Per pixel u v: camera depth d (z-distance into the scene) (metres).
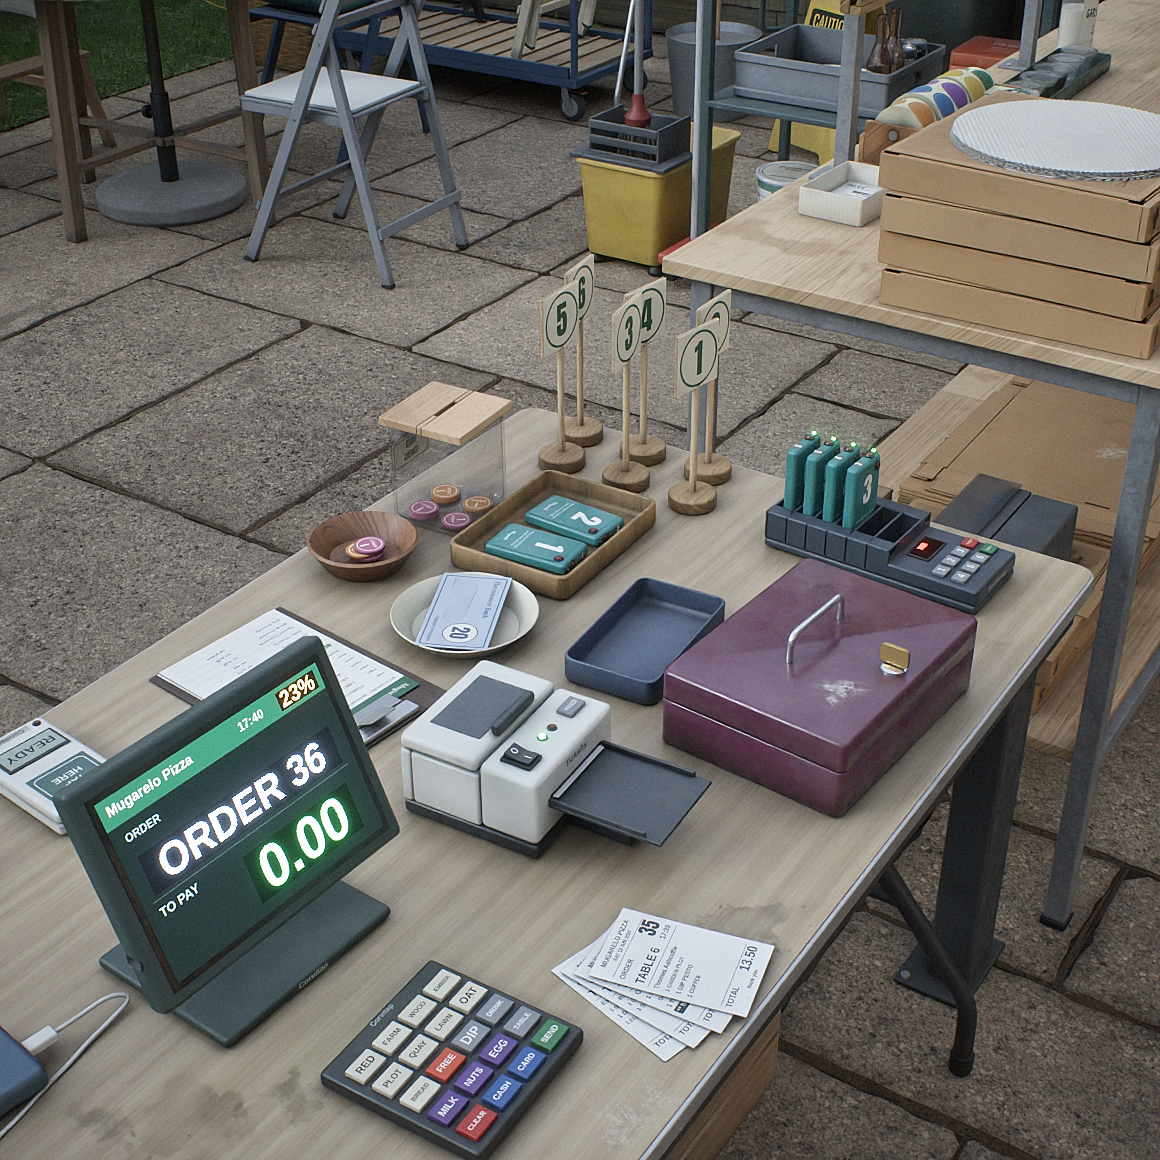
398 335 4.221
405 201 5.085
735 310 4.344
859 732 1.422
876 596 1.603
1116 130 2.051
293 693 1.277
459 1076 1.188
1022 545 1.950
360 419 3.817
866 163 2.542
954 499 2.735
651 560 1.820
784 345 4.152
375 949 1.319
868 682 1.483
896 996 2.292
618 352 1.853
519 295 4.440
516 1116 1.163
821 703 1.457
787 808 1.462
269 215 4.551
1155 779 2.688
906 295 2.068
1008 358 2.051
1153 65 3.044
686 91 5.721
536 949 1.318
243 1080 1.207
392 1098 1.171
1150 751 2.750
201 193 4.957
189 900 1.199
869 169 2.435
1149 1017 2.252
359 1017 1.258
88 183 5.261
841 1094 2.148
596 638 1.671
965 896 2.209
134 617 3.119
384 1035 1.216
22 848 1.424
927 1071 2.178
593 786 1.411
